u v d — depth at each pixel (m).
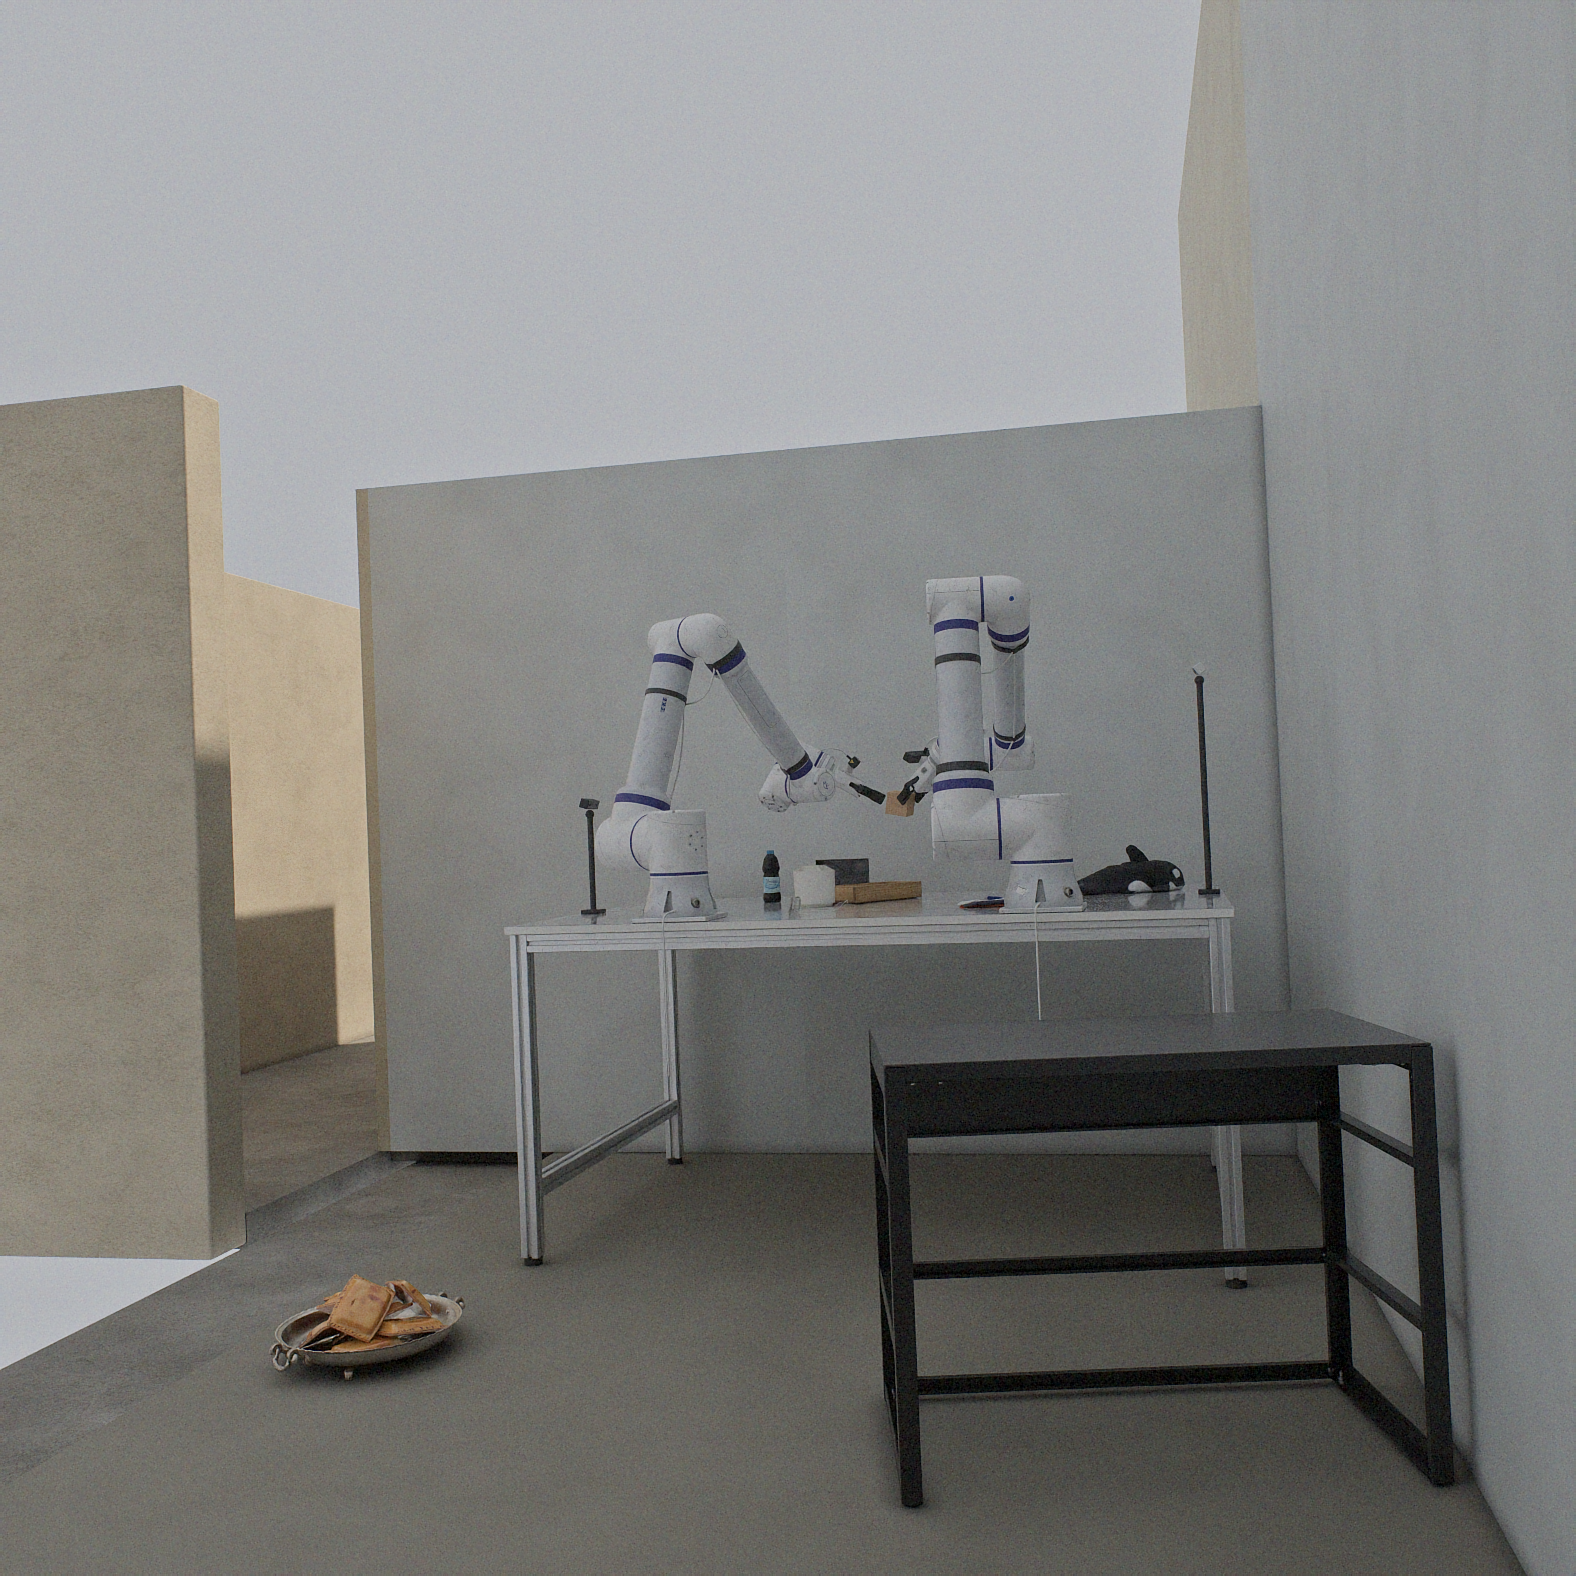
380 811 5.787
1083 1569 2.352
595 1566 2.426
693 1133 5.518
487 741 5.701
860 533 5.420
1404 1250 3.174
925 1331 3.480
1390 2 2.744
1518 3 1.952
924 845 5.359
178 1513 2.683
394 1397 3.202
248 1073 7.935
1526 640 2.049
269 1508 2.688
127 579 4.783
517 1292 3.906
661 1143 5.542
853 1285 3.850
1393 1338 3.311
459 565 5.734
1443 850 2.624
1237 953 5.136
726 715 5.513
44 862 4.831
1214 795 5.158
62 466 4.836
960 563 5.345
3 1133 4.849
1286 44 4.131
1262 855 5.124
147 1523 2.648
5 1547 2.578
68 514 4.830
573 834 5.627
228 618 7.996
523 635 5.677
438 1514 2.636
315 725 8.825
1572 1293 1.973
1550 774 1.966
